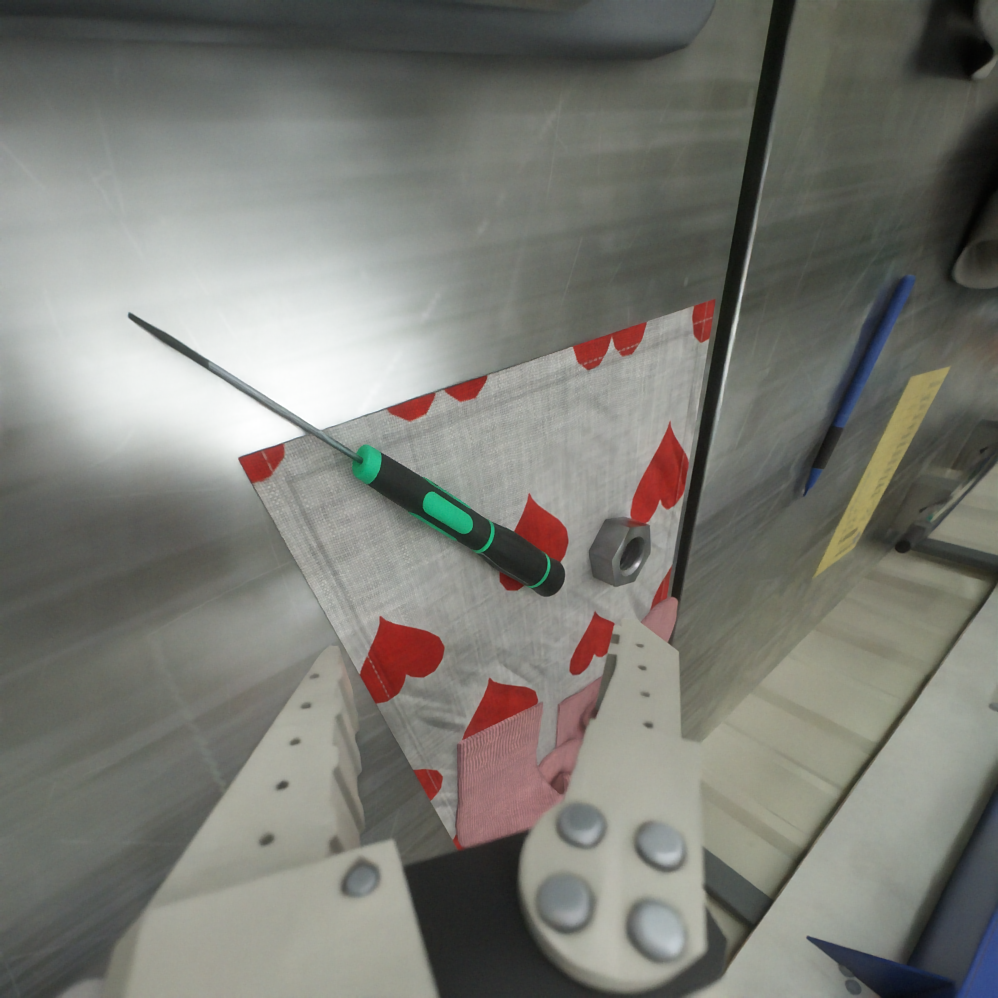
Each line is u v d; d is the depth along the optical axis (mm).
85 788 125
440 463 145
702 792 614
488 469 159
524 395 153
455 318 127
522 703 254
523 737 269
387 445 131
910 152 234
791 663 764
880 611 826
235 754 151
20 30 63
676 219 159
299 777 69
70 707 113
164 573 112
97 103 73
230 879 56
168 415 98
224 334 97
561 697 282
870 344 320
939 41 204
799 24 152
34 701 107
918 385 448
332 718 80
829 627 798
